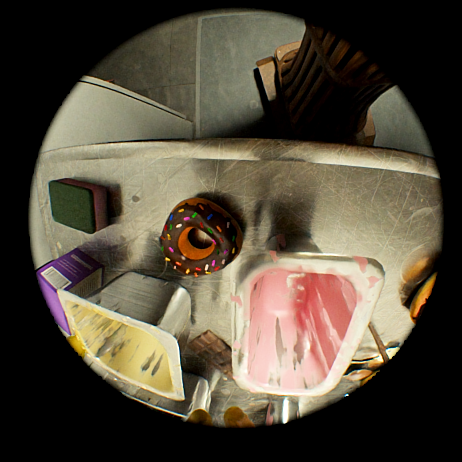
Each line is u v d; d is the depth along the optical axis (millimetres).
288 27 798
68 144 368
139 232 256
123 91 511
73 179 248
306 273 225
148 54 958
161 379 229
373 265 109
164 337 167
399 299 216
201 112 1019
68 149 233
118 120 512
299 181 197
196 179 217
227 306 268
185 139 202
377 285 112
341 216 200
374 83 322
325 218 204
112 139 502
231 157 201
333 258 112
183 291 256
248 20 818
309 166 190
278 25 803
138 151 215
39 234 316
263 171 201
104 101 447
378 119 863
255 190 208
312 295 214
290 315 246
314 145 180
